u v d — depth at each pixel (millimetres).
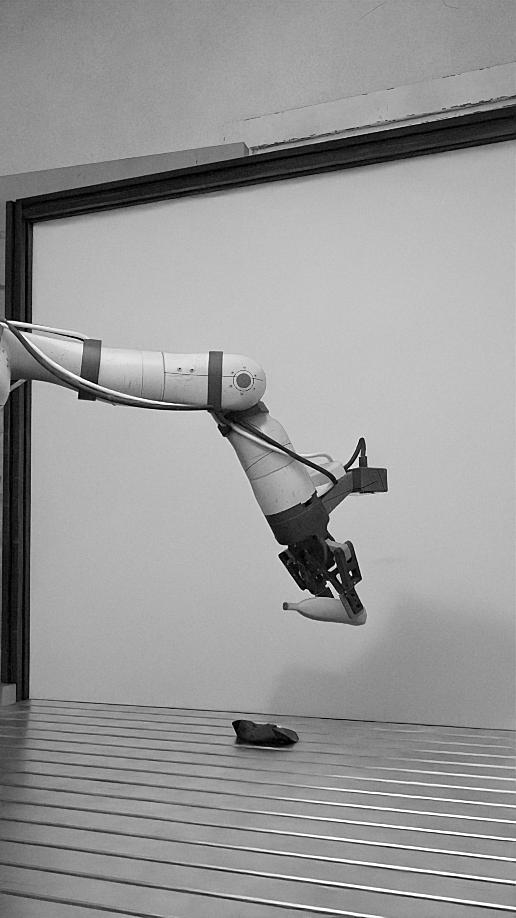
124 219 1683
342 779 1098
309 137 1878
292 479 1056
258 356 1556
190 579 1571
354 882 777
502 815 951
